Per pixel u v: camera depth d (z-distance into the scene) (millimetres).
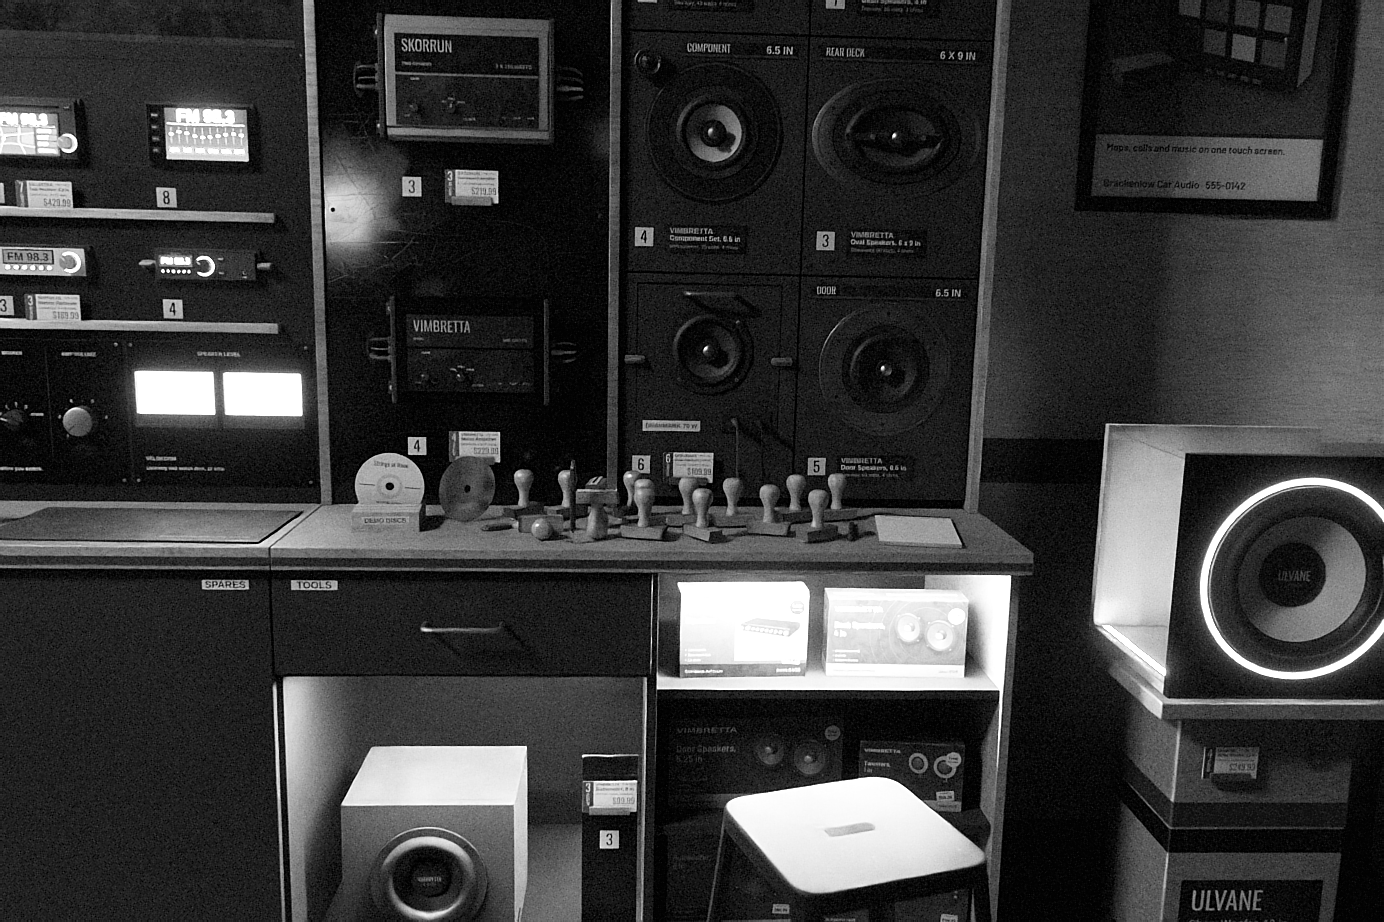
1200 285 2593
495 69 2101
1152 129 2523
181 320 2203
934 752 2180
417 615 1996
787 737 2178
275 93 2142
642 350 2257
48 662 1978
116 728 2004
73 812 2026
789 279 2247
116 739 2007
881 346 2282
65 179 2150
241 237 2183
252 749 2023
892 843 1527
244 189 2168
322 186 2171
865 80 2189
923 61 2188
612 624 2016
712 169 2199
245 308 2206
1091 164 2522
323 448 2246
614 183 2188
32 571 1950
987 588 2190
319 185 2162
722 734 2165
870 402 2293
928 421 2309
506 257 2213
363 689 2634
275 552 1950
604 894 2179
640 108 2179
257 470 2255
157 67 2124
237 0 2111
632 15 2150
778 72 2180
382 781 2247
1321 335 2627
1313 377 2642
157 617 1974
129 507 2213
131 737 2008
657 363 2263
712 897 1647
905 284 2260
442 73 2099
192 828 2042
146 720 2004
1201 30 2492
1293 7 2494
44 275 2172
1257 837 2136
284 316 2212
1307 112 2533
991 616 2164
